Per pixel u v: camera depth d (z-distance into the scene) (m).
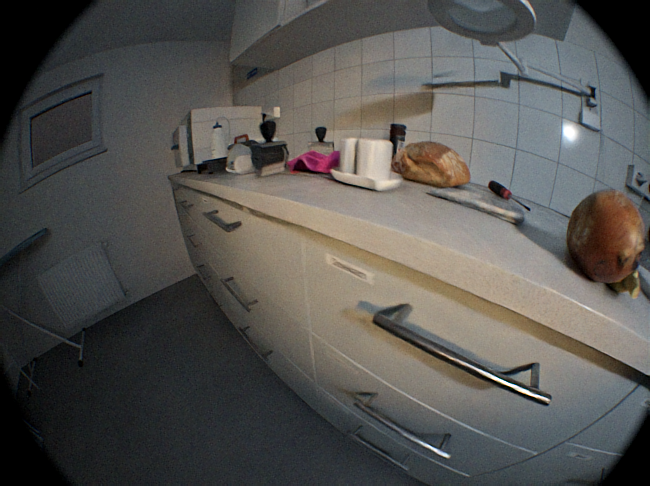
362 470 0.512
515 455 0.144
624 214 0.051
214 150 0.905
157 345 0.937
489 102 0.415
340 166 0.357
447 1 0.111
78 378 0.484
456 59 0.404
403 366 0.255
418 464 0.347
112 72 0.468
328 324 0.340
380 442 0.424
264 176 0.476
